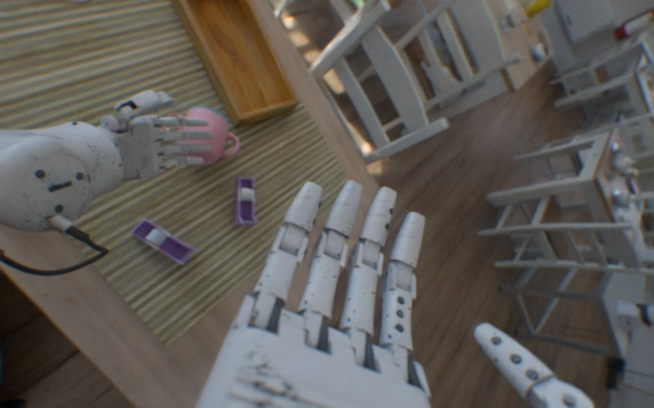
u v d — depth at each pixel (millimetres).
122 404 1015
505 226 2573
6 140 210
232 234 573
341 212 139
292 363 84
